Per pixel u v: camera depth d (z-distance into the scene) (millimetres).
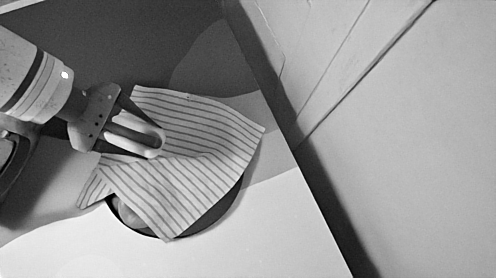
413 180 445
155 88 710
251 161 675
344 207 768
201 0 800
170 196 630
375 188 568
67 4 788
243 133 676
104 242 619
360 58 432
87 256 611
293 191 657
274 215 642
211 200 644
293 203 650
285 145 687
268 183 661
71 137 417
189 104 693
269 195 654
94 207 639
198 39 765
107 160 636
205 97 718
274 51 840
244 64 746
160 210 605
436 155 379
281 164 674
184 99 693
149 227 626
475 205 349
